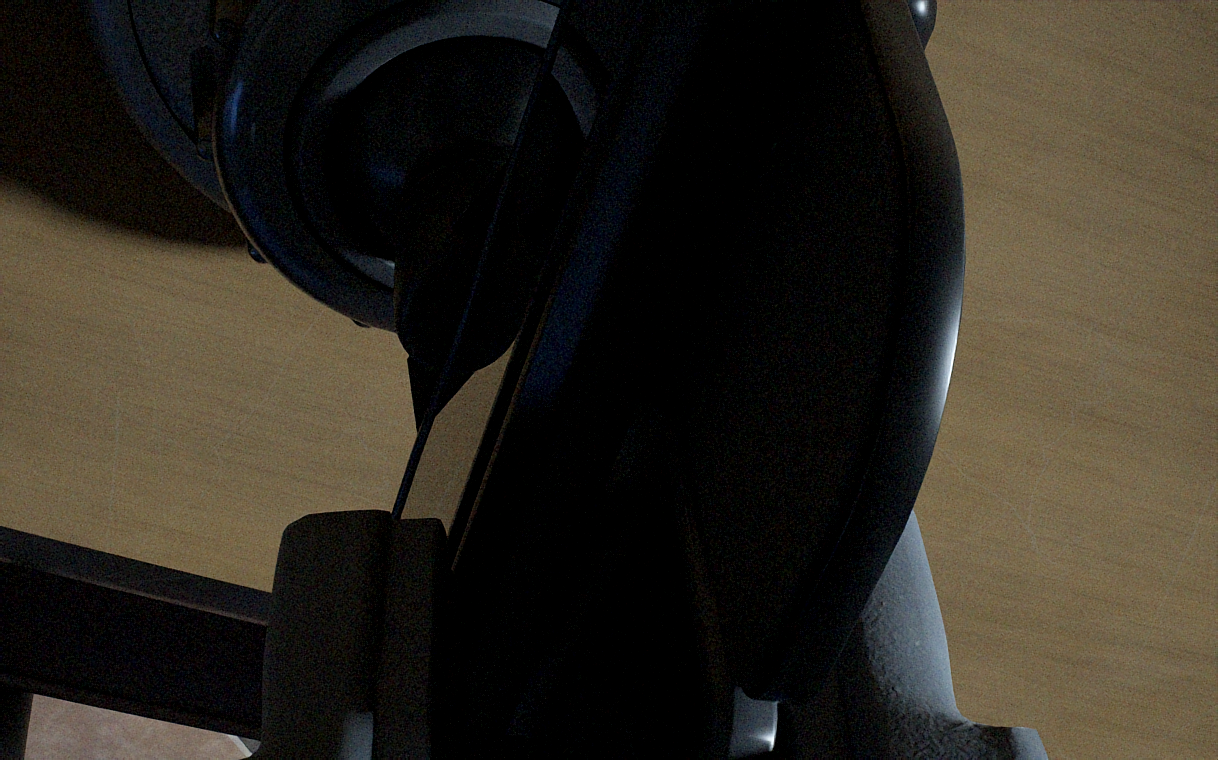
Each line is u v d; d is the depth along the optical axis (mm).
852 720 125
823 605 115
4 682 639
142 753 1330
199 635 623
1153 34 235
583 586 150
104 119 230
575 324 139
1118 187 247
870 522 111
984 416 266
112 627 621
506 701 159
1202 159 245
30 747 1320
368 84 181
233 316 248
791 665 117
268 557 270
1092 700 300
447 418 167
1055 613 288
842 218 118
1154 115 241
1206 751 309
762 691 119
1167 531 281
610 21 140
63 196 236
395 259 173
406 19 177
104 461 259
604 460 145
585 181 140
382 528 142
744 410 128
